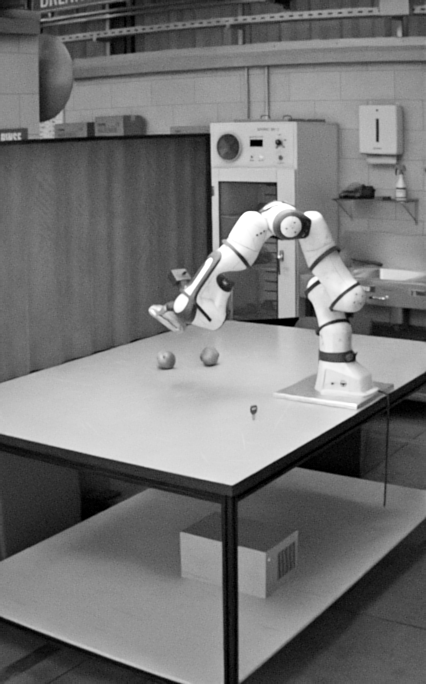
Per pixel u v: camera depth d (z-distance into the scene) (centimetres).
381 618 356.2
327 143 641.7
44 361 379.4
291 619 313.2
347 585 336.6
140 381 357.8
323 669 321.2
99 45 771.9
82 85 771.5
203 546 339.4
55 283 378.8
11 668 322.6
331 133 645.2
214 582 339.8
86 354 400.1
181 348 410.7
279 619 313.5
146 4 700.8
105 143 396.4
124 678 317.9
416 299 574.9
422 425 596.4
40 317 375.6
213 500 256.9
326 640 341.4
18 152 354.2
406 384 348.4
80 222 389.1
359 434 486.8
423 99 614.3
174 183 439.2
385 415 619.9
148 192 424.1
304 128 613.3
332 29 658.7
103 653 293.0
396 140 618.6
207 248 465.3
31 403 330.3
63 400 333.6
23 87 452.7
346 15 614.5
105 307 408.3
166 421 307.9
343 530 385.5
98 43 772.1
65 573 350.1
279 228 307.6
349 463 491.1
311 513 404.4
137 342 423.8
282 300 631.0
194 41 724.4
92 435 294.5
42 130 802.8
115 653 292.5
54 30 795.8
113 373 370.2
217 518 355.6
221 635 303.7
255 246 313.2
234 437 290.7
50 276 376.1
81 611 320.5
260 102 683.4
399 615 357.5
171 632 306.1
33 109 460.5
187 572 345.9
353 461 490.5
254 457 272.4
